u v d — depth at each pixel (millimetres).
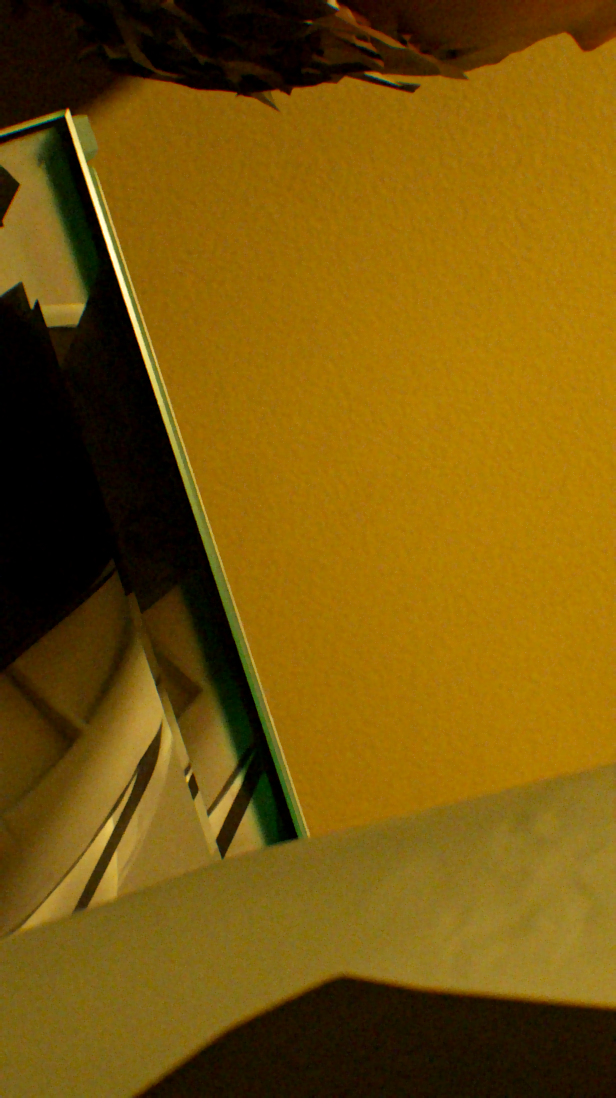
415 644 208
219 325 202
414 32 155
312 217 203
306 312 203
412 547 207
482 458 208
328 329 204
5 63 196
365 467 206
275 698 206
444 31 155
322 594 206
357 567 206
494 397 208
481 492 208
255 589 204
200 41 153
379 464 206
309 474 205
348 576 206
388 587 207
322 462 205
